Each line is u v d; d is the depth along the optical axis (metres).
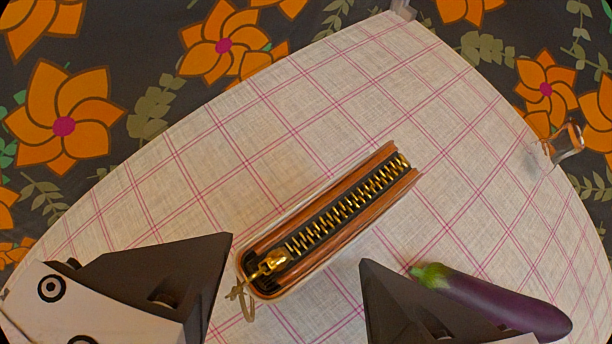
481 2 0.248
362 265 0.113
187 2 0.181
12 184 0.155
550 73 0.221
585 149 0.218
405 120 0.289
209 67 0.257
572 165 0.249
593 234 0.232
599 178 0.208
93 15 0.131
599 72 0.152
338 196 0.099
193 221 0.246
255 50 0.280
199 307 0.063
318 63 0.318
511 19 0.227
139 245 0.236
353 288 0.226
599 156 0.199
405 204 0.254
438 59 0.328
